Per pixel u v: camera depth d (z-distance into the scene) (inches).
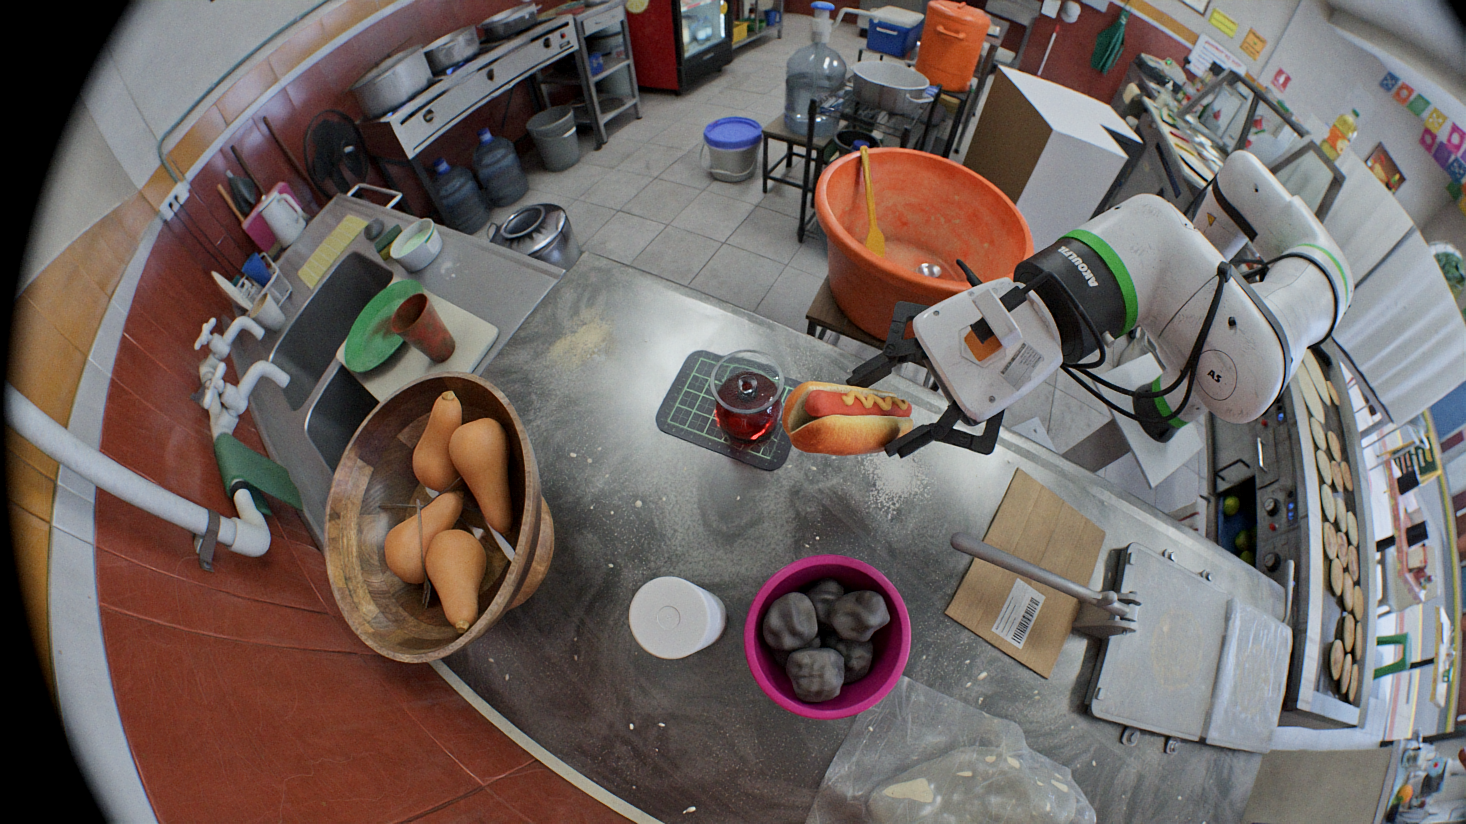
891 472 21.28
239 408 11.45
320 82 31.14
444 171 63.04
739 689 16.83
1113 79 113.63
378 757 7.34
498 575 14.93
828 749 15.85
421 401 15.36
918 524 20.28
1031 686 17.03
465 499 16.44
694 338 23.97
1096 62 110.96
